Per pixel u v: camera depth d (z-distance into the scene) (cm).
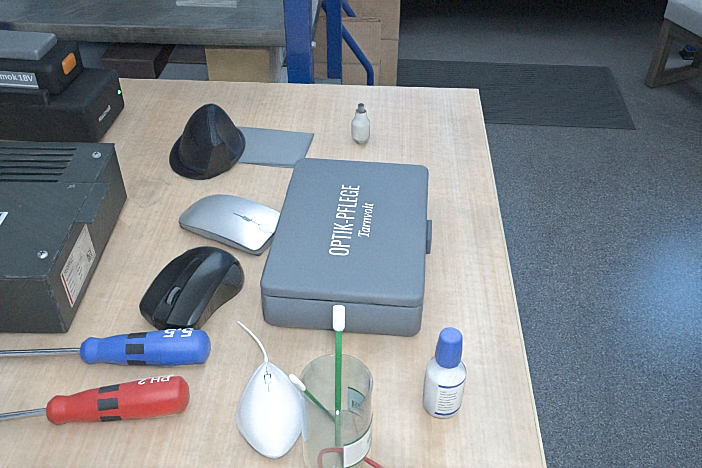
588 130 255.6
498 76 286.5
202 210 71.4
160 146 84.6
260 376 55.4
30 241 59.8
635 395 164.6
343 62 191.6
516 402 56.0
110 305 64.1
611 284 193.4
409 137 86.4
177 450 52.5
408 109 91.7
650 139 251.0
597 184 229.7
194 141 78.1
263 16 104.8
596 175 233.6
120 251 69.8
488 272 67.7
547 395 164.5
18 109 81.3
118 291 65.5
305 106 92.2
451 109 91.8
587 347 175.9
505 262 68.8
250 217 70.6
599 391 165.4
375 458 52.1
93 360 57.8
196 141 78.3
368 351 60.0
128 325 62.2
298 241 63.4
